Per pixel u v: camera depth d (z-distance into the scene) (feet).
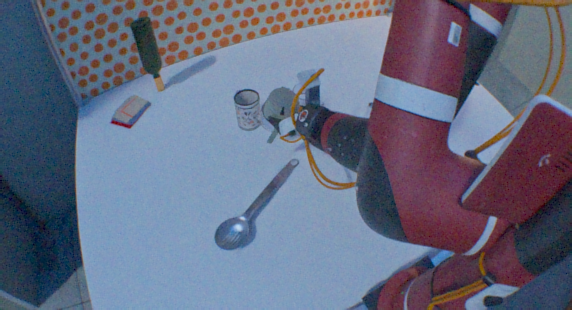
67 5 2.354
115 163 2.842
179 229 2.435
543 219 0.681
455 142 2.998
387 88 1.051
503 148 0.669
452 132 3.086
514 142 0.618
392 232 1.168
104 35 2.957
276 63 3.755
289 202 2.593
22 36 2.418
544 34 6.154
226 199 2.610
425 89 0.951
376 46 4.072
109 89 3.576
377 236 2.395
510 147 0.637
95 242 2.319
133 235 2.384
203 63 3.798
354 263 2.265
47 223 5.007
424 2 0.860
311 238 2.399
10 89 2.795
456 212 1.025
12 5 1.993
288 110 2.276
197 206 2.567
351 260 2.281
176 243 2.360
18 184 3.976
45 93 3.264
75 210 5.239
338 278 2.198
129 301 2.034
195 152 2.913
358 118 1.589
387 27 4.478
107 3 2.660
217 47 3.972
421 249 2.306
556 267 4.207
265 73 3.629
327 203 2.585
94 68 3.210
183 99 3.378
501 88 7.726
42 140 3.764
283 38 4.139
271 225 2.469
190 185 2.692
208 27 3.652
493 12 1.075
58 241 4.791
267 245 2.366
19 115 3.179
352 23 4.488
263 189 2.669
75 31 2.672
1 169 3.513
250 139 3.003
